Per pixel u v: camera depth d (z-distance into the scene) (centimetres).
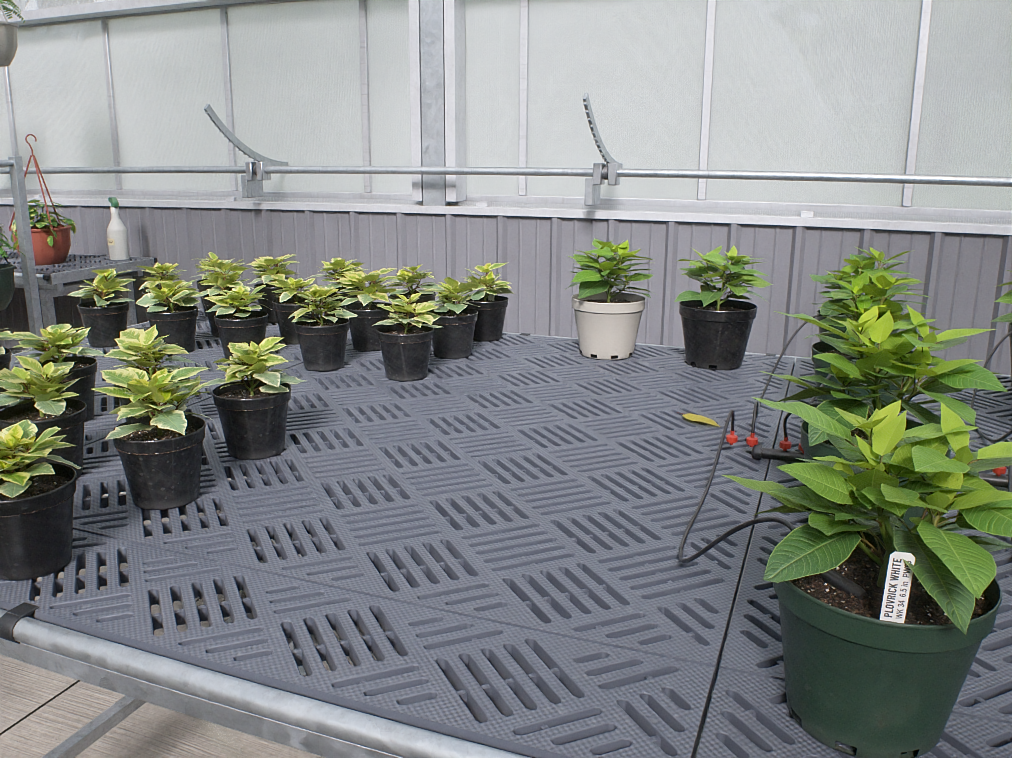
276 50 371.7
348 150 370.6
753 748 63.4
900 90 287.8
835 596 63.1
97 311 192.8
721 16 303.1
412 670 74.4
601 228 327.5
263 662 74.3
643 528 102.9
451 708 68.3
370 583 88.4
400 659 75.0
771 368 179.9
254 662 74.2
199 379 111.6
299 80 371.1
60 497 87.6
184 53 389.6
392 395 158.2
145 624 80.0
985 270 282.4
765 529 101.6
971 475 61.8
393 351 165.7
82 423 115.5
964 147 284.8
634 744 64.0
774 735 64.8
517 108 338.7
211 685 71.6
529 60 332.3
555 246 334.0
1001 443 60.5
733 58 305.1
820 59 294.7
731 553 95.6
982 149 282.9
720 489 114.0
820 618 59.6
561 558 95.4
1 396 112.5
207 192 402.1
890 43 285.4
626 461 124.5
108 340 196.3
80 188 432.0
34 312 336.0
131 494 107.0
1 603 83.8
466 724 66.3
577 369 178.3
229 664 73.9
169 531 104.0
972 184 267.5
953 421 61.4
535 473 119.6
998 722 65.8
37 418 114.0
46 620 81.7
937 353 294.2
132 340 131.7
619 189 331.7
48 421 109.9
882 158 295.1
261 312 188.1
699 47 308.4
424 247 356.9
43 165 437.8
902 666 57.7
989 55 275.4
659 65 315.0
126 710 151.6
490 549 96.6
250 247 389.1
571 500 110.6
